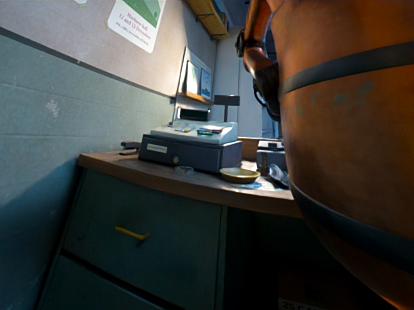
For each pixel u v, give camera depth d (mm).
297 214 425
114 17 955
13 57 522
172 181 543
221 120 2025
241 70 2319
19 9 551
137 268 451
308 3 264
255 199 467
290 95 250
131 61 1042
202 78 1929
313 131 189
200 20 2113
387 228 112
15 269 437
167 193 545
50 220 540
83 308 424
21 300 435
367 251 117
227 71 2340
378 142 134
